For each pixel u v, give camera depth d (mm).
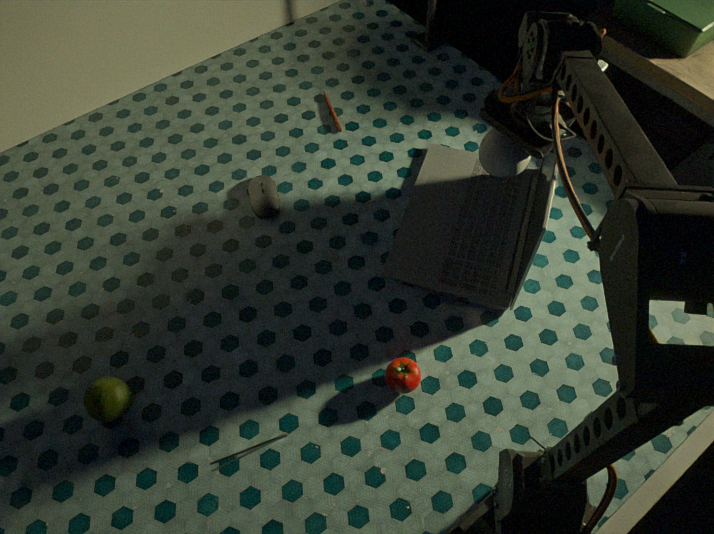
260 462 909
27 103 1252
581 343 1023
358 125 1331
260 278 1100
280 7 1501
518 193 1196
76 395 970
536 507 671
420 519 862
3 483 889
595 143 539
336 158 1273
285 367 999
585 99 572
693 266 376
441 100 1378
